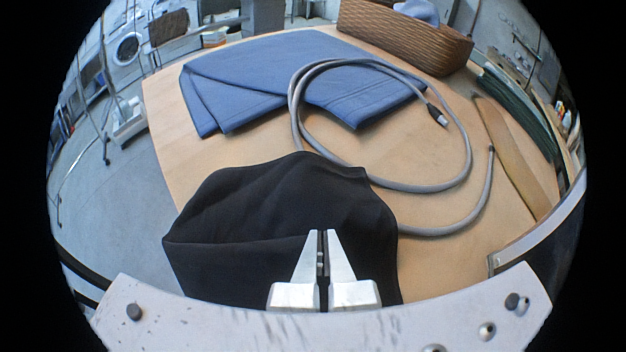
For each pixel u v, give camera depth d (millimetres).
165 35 890
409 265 128
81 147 1071
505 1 775
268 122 196
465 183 180
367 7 327
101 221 782
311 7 3679
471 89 351
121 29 985
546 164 263
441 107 262
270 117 201
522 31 941
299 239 104
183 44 1996
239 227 127
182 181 147
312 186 123
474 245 140
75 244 562
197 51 2205
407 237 141
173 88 226
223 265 98
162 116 191
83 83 1127
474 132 241
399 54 350
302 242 102
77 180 863
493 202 170
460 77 383
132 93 1595
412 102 254
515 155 219
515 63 1507
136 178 1015
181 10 829
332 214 114
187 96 210
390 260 122
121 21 1083
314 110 214
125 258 721
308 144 184
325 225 112
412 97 258
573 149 191
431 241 140
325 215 114
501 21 1222
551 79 867
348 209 118
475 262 130
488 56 1655
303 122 201
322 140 188
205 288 94
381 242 118
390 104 223
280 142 182
